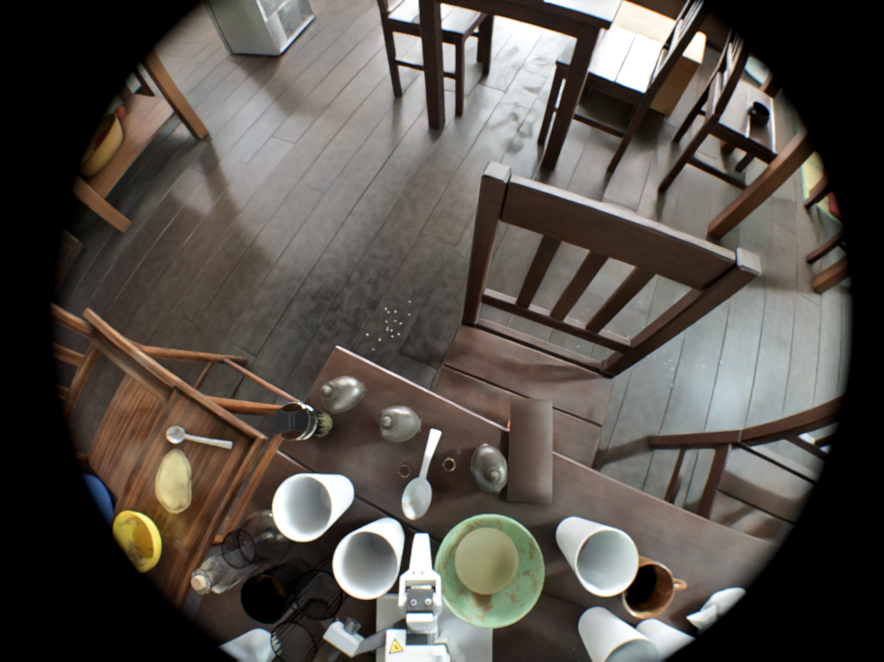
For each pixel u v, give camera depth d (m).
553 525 0.518
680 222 1.562
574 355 0.902
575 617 0.470
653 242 0.483
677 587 0.428
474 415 0.576
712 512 0.762
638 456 1.227
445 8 1.444
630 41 1.360
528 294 0.725
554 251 0.587
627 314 1.412
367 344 1.387
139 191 1.695
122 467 0.706
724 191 1.627
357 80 1.918
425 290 1.462
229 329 1.417
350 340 1.394
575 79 1.214
